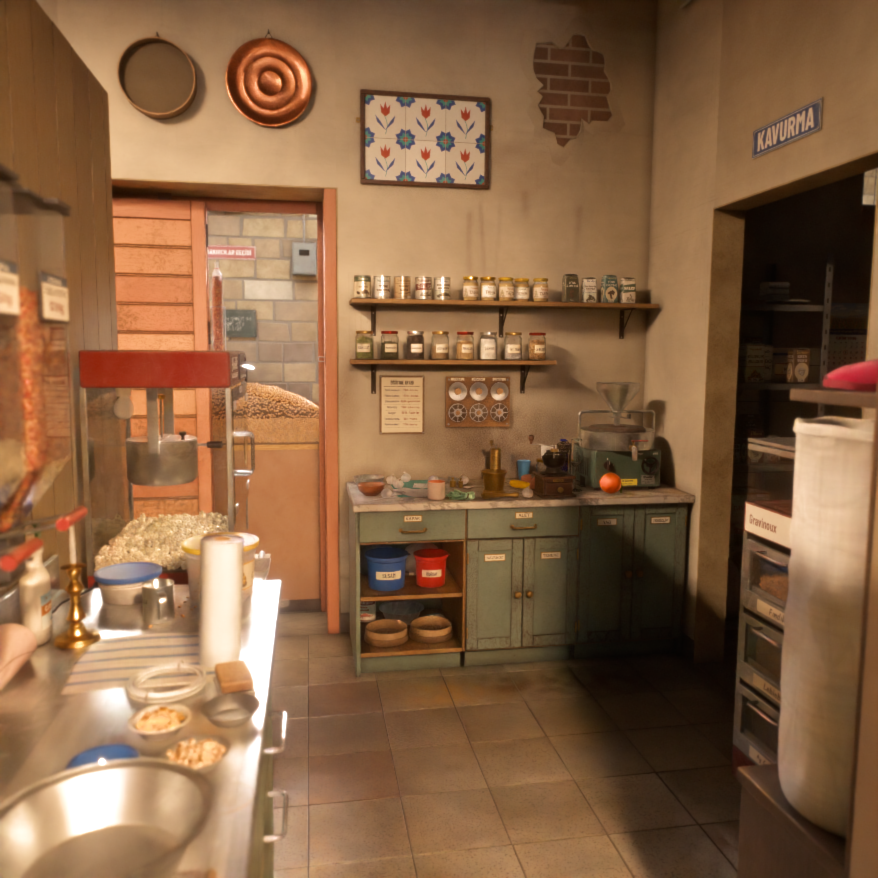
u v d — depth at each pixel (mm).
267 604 1806
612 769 2678
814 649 1337
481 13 3741
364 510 3297
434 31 3712
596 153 3916
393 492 3559
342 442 3849
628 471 3667
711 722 3025
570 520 3494
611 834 2322
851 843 1195
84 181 2214
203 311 3859
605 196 3948
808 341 4237
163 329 3835
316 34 3620
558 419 4034
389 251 3788
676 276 3724
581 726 2986
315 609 4299
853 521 1265
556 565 3511
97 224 2345
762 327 4180
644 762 2726
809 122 2717
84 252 2206
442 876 2126
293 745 2826
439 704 3163
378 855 2213
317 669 3503
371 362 3642
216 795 1029
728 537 3558
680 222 3677
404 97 3715
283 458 4170
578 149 3896
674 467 3767
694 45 3526
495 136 3817
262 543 4200
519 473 3953
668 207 3798
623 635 3602
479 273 3877
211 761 1087
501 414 3942
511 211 3872
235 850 916
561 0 3802
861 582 1265
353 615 3580
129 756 1097
